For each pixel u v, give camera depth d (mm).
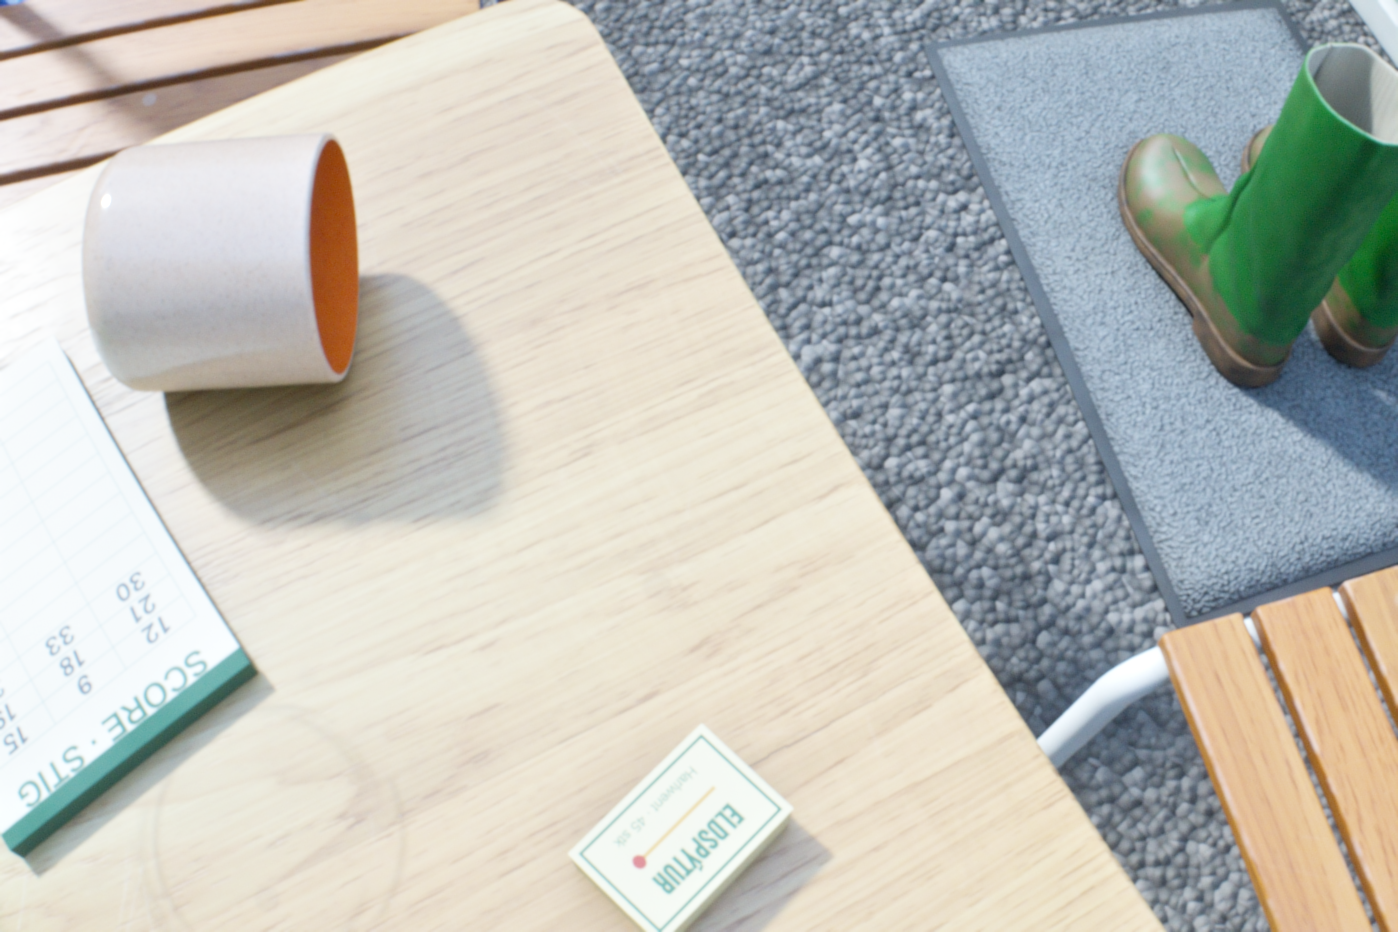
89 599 382
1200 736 766
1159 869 1181
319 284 460
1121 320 1435
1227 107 1614
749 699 432
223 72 835
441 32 531
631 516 453
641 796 394
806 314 1372
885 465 1312
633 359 481
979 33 1603
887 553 467
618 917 389
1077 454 1363
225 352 394
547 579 435
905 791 429
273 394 441
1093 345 1416
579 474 455
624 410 471
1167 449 1374
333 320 458
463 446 450
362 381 452
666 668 431
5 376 408
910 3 1604
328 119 499
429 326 468
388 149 499
